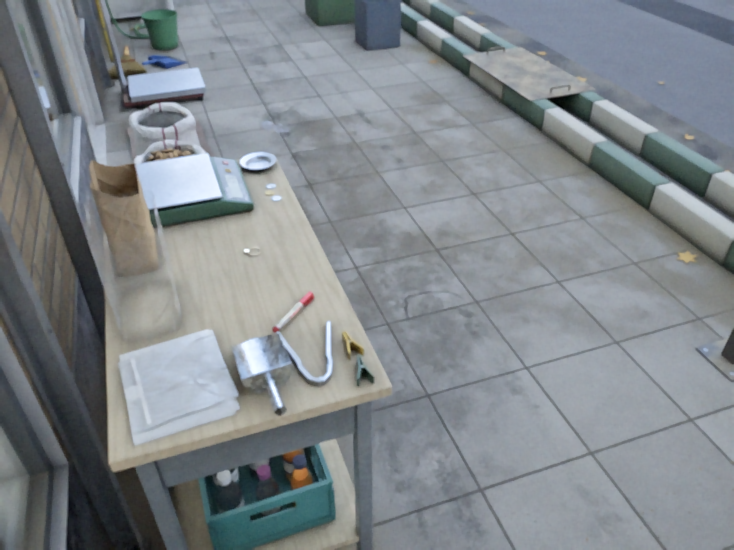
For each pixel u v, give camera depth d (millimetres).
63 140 2660
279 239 1586
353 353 1260
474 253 2888
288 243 1571
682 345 2396
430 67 4853
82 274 2016
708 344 2388
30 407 1282
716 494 1888
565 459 1992
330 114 4158
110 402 1164
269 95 4431
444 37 4971
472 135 3882
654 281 2710
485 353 2372
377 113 4164
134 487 1926
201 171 1745
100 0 3949
